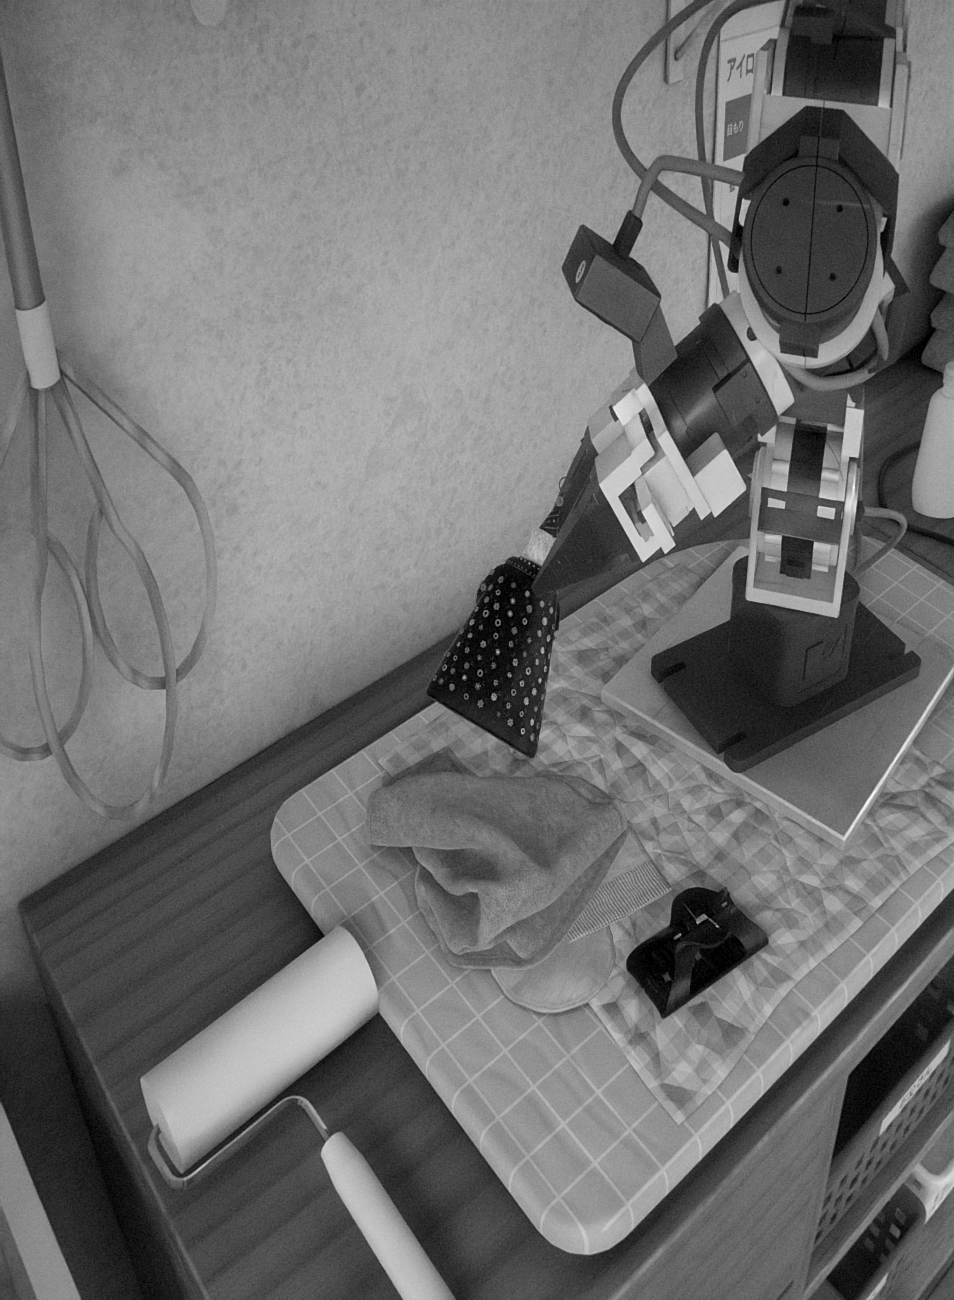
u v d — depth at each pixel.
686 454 0.608
